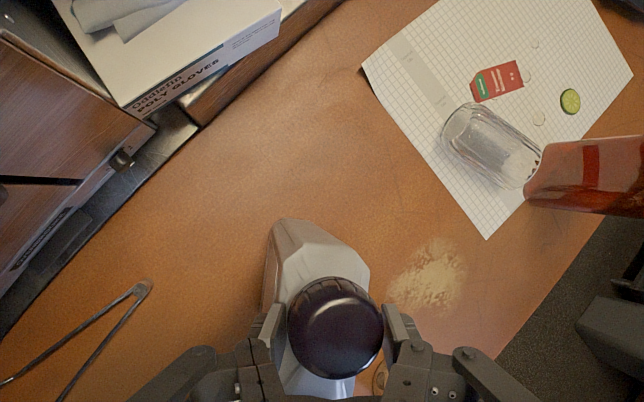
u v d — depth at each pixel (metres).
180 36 0.230
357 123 0.396
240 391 0.105
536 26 0.440
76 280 0.343
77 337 0.344
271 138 0.378
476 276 0.434
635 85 0.483
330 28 0.386
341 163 0.394
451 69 0.416
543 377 1.528
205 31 0.233
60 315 0.340
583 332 1.497
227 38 0.237
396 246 0.411
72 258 0.349
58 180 0.314
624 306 1.396
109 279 0.350
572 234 0.464
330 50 0.387
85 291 0.345
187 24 0.231
